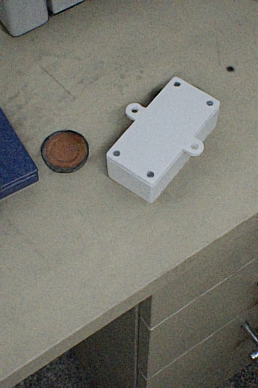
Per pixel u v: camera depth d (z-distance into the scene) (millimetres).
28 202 558
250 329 924
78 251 539
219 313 817
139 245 541
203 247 541
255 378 1251
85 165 573
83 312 517
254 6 647
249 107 597
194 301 720
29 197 560
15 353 503
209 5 648
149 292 542
